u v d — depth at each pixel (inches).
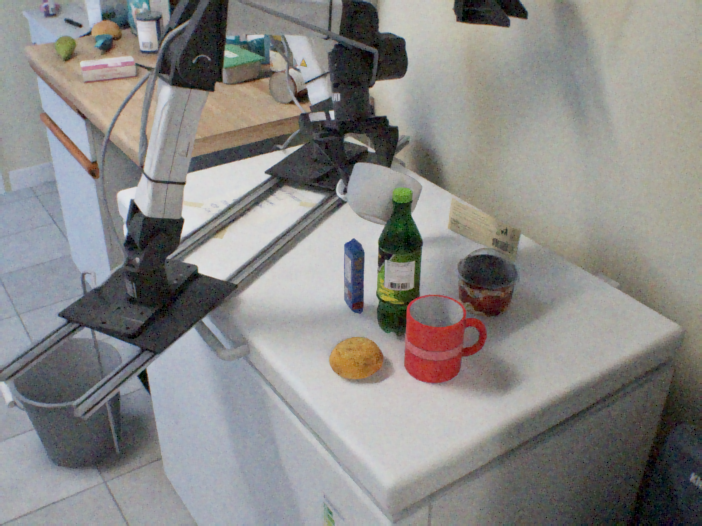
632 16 47.46
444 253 53.54
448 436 38.27
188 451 66.86
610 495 50.62
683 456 42.81
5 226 126.74
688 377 51.81
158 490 78.40
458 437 38.20
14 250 119.98
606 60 50.15
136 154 63.38
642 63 47.88
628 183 51.57
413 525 37.93
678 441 43.10
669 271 50.74
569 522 48.72
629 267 53.57
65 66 83.23
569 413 41.99
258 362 45.30
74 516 75.30
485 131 62.13
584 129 53.45
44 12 116.66
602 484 49.00
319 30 39.12
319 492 43.59
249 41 83.24
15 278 112.96
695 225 48.02
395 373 42.47
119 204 61.83
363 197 43.24
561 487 45.65
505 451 39.87
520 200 61.02
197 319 45.07
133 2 90.72
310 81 60.06
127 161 83.01
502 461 40.45
